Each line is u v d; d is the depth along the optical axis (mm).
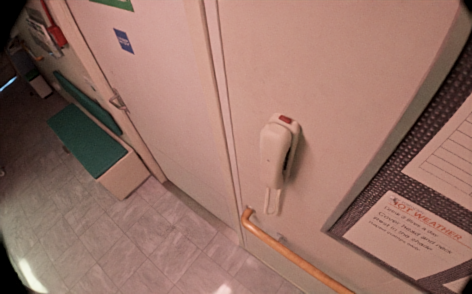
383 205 402
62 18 874
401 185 346
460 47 178
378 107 299
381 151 319
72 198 1986
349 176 430
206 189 1421
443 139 253
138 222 1839
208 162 1048
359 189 406
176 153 1287
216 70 458
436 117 244
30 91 3104
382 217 426
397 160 320
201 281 1559
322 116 373
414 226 384
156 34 603
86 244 1726
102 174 1610
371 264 617
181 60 615
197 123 830
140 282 1557
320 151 434
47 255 1659
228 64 429
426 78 218
